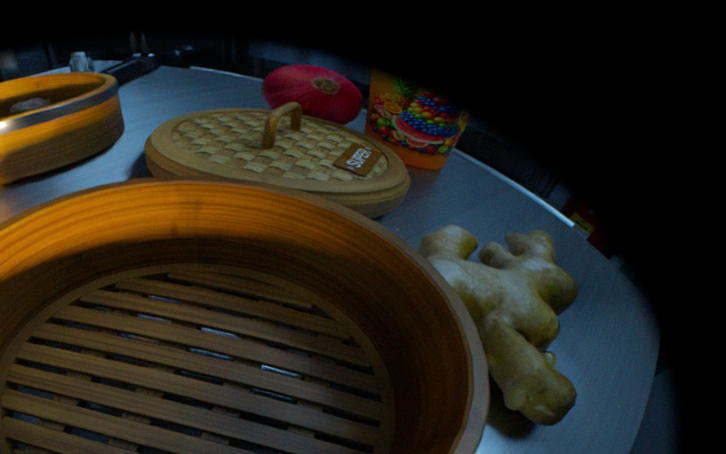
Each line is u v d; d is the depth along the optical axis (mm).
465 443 89
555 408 130
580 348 164
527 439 151
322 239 133
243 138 184
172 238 156
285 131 187
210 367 156
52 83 210
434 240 155
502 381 146
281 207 126
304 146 179
